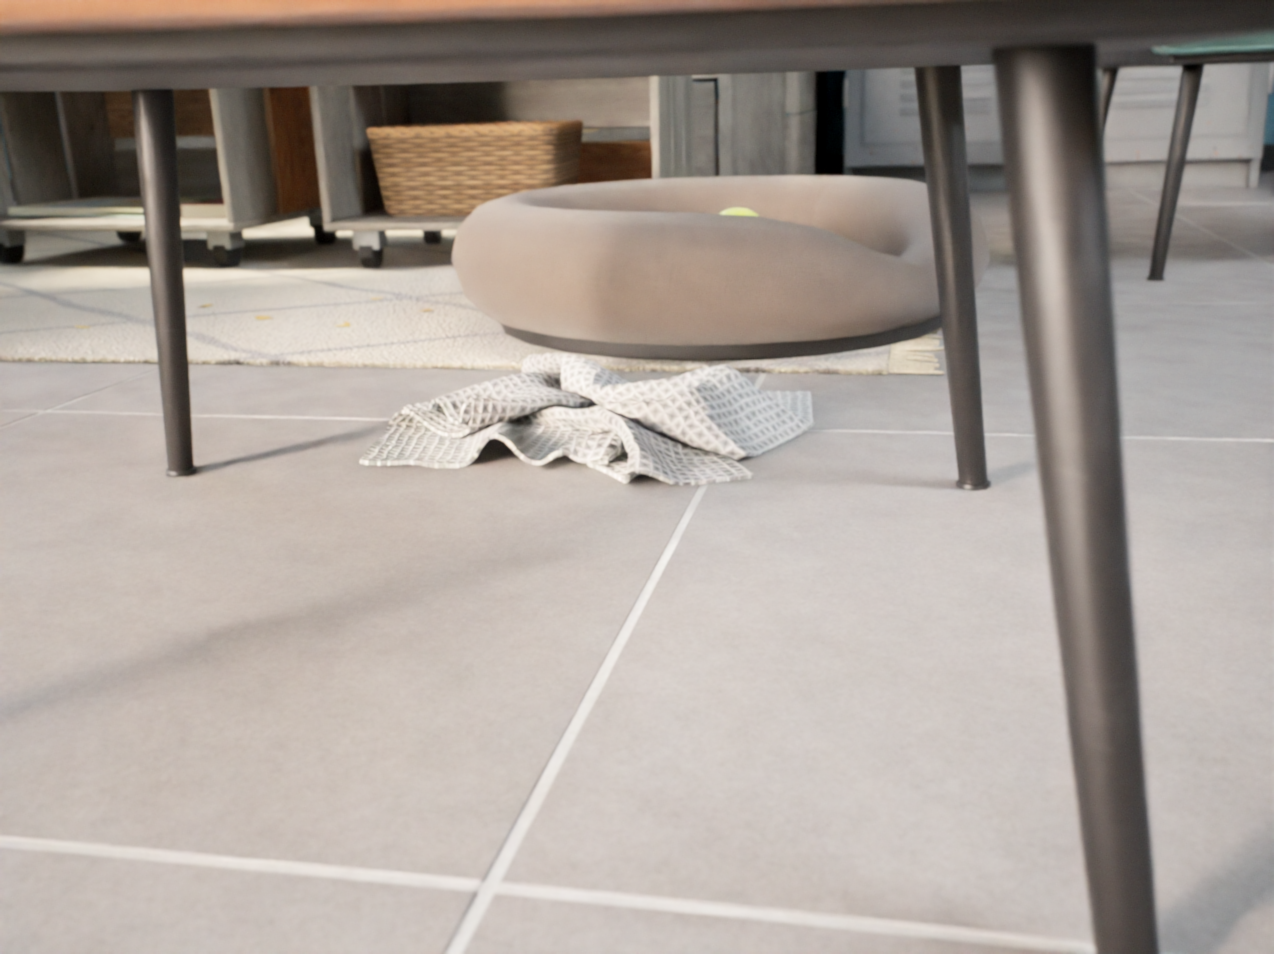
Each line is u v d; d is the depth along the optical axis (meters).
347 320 1.478
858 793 0.474
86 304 1.647
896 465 0.877
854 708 0.538
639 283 1.144
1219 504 0.779
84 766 0.511
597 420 0.958
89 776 0.503
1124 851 0.358
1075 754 0.363
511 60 0.318
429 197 1.918
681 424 0.896
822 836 0.447
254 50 0.323
